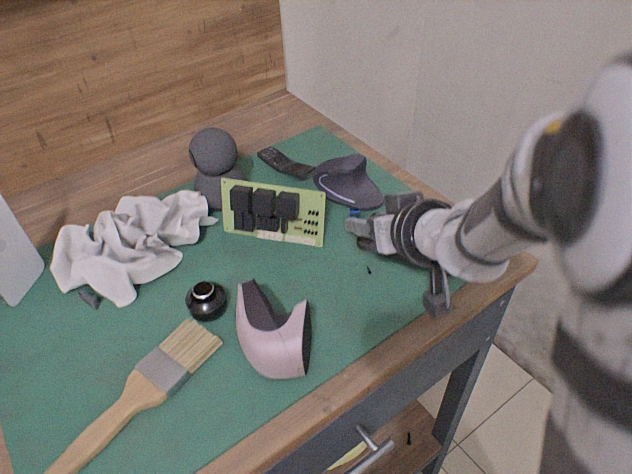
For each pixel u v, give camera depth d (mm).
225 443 492
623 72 126
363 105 1211
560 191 147
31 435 507
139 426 509
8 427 514
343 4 1002
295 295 623
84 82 768
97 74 773
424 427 1116
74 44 729
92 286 615
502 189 248
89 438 487
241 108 969
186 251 687
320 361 554
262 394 528
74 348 581
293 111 952
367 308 604
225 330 590
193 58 854
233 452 490
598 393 139
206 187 715
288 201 638
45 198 793
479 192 1275
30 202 787
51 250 701
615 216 121
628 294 129
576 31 890
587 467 147
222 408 519
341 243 685
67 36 717
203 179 714
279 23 916
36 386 547
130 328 598
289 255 673
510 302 1367
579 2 864
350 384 537
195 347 557
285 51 983
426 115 1309
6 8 655
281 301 617
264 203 649
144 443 496
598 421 142
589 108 136
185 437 498
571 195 139
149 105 855
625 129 119
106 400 531
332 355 559
